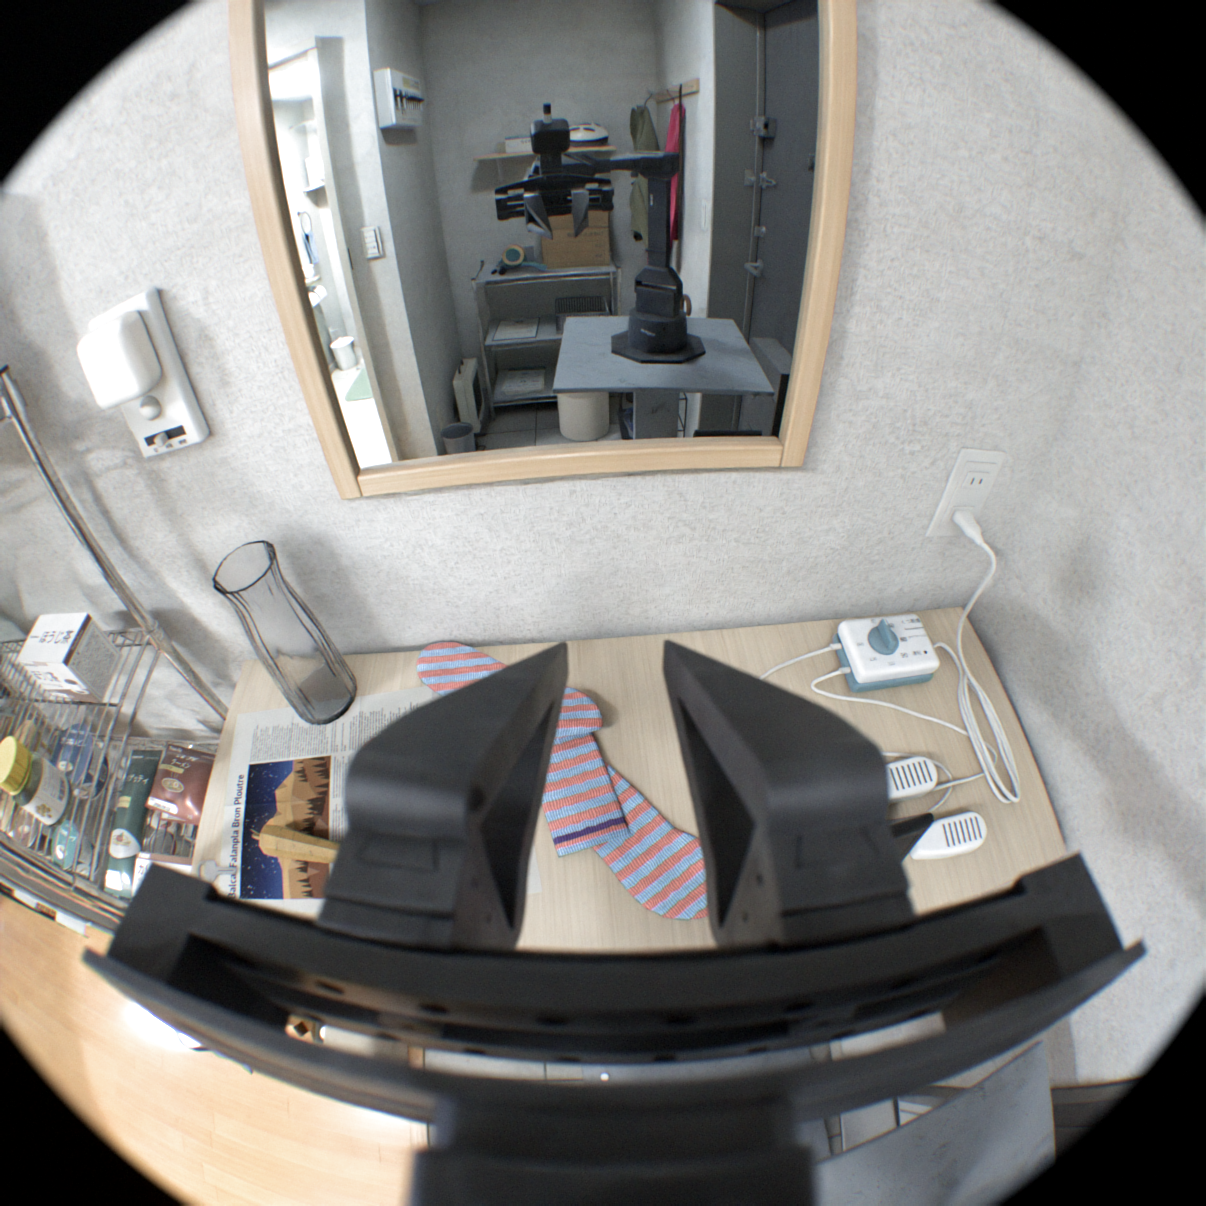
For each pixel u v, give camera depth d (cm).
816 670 56.6
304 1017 6.8
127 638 51.8
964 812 43.8
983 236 28.0
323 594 54.3
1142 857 28.0
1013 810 42.8
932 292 32.7
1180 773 25.3
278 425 38.9
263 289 30.0
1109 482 35.2
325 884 6.2
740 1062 92.7
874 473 46.9
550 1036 6.4
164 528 44.8
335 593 54.3
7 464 33.3
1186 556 25.8
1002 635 56.0
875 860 6.2
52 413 31.5
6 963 75.0
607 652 59.4
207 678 64.9
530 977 5.3
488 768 7.9
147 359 28.4
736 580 57.0
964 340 35.6
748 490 48.1
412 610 57.2
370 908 6.0
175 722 74.4
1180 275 17.5
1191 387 21.3
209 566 49.5
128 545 45.6
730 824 10.2
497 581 54.8
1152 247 19.3
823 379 39.5
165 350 29.9
